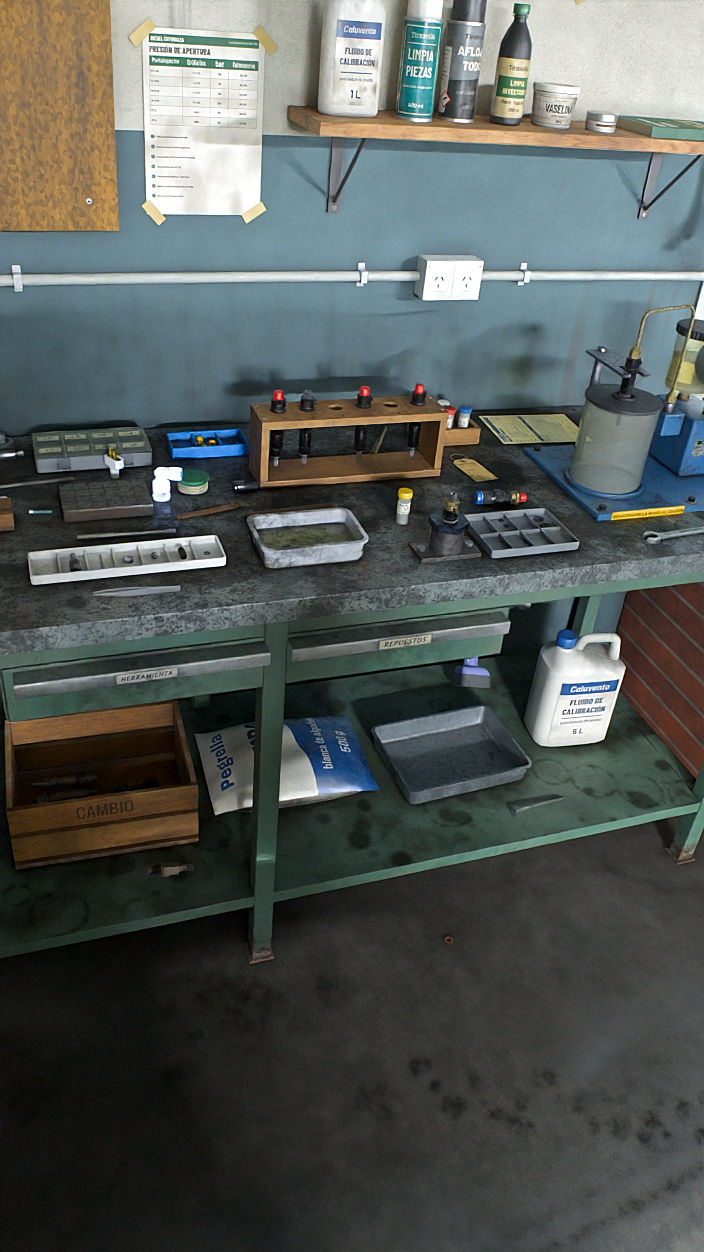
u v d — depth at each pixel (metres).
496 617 1.649
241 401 2.006
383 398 1.848
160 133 1.672
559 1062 1.860
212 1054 1.817
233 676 1.559
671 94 1.926
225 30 1.615
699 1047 1.909
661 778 2.264
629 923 2.155
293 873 1.940
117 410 1.931
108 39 1.537
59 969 1.940
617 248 2.083
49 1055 1.787
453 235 1.950
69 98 1.566
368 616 1.579
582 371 2.233
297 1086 1.779
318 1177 1.645
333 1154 1.680
